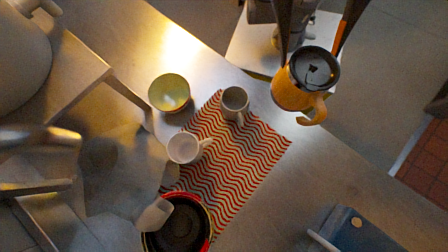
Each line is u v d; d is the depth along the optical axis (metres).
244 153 0.556
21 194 0.432
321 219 0.500
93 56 0.386
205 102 0.608
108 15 0.724
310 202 0.513
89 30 0.706
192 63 0.651
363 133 1.459
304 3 0.543
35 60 0.351
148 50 0.672
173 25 0.700
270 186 0.528
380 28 1.724
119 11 0.728
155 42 0.681
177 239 0.496
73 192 0.542
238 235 0.496
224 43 1.739
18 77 0.332
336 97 1.551
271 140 0.564
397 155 1.404
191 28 1.801
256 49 0.738
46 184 0.476
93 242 0.489
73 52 0.391
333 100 1.544
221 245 0.491
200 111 0.598
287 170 0.539
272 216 0.506
